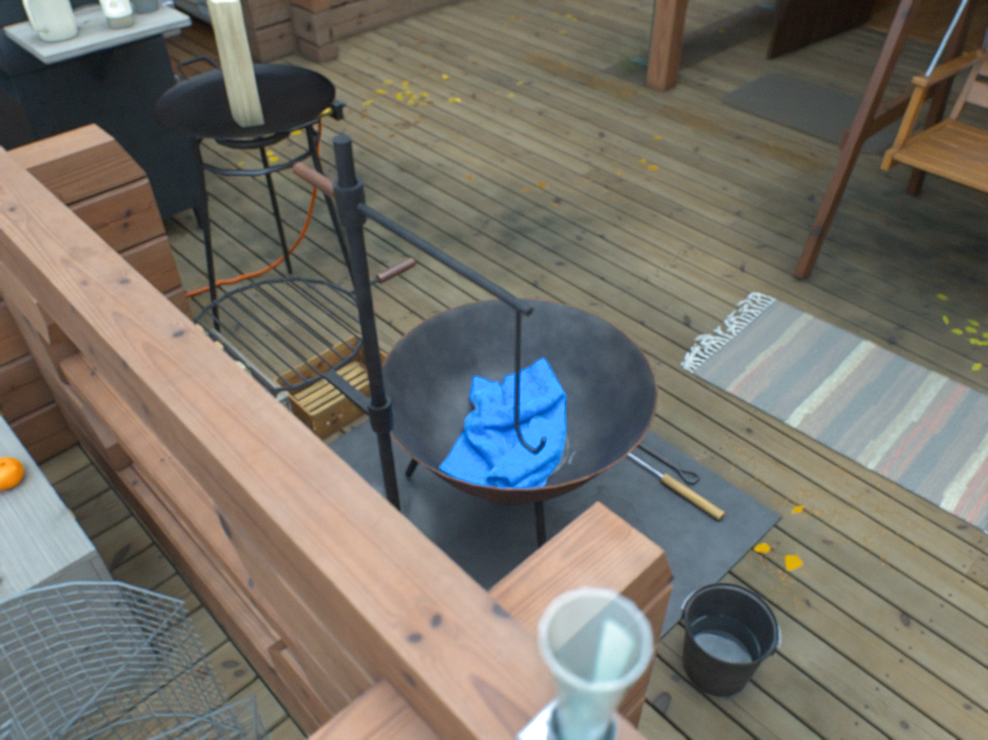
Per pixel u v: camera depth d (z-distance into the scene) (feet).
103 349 4.112
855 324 8.634
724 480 7.029
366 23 15.038
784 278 9.244
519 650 2.719
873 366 8.089
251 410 3.574
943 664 5.787
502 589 3.303
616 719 2.544
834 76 13.393
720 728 5.464
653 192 10.689
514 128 12.096
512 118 12.345
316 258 9.622
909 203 10.421
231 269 9.470
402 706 2.947
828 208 8.663
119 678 5.601
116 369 4.109
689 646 5.475
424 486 7.011
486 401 6.414
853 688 5.662
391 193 10.724
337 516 3.140
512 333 6.764
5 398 6.717
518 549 6.520
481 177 11.022
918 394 7.788
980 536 6.595
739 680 5.425
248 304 8.972
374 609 2.839
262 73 7.589
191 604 6.192
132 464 6.219
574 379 6.670
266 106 7.114
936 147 8.166
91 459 7.309
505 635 2.761
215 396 3.641
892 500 6.875
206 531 4.829
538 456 6.086
